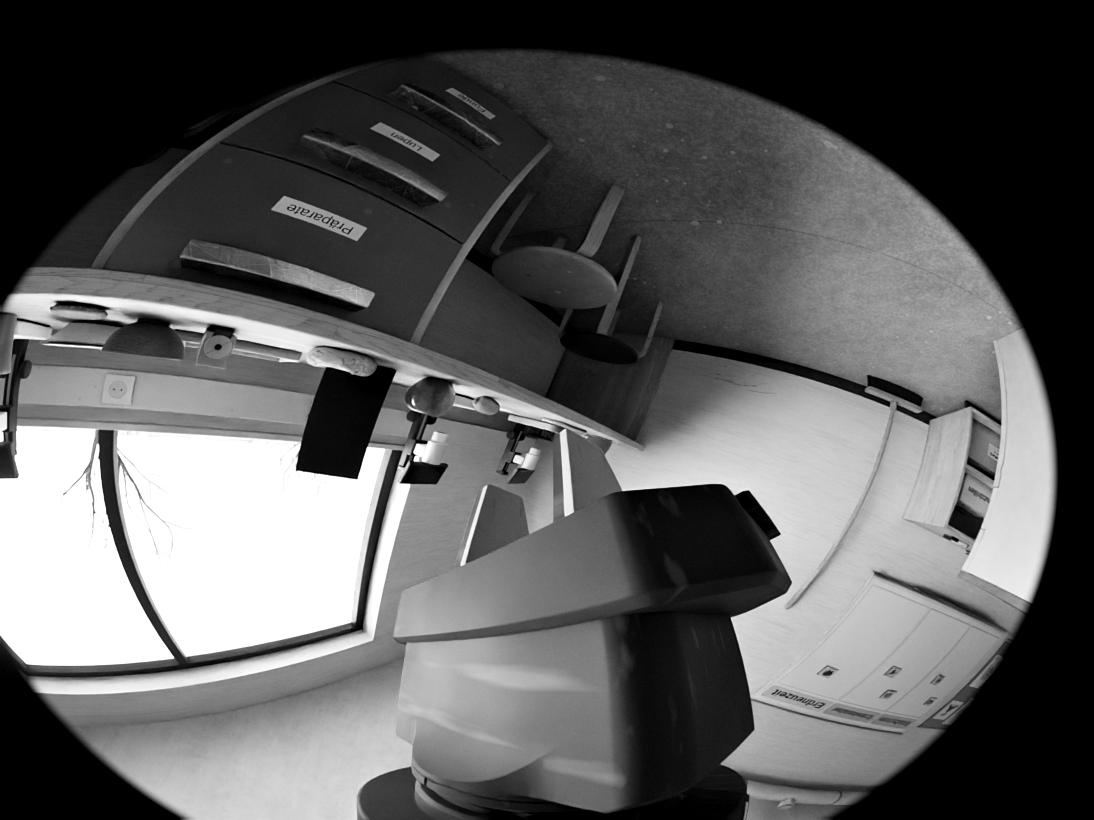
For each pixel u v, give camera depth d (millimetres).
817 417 881
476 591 63
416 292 304
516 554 60
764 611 957
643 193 355
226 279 147
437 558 1595
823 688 609
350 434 438
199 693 594
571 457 94
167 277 92
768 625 929
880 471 694
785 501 973
